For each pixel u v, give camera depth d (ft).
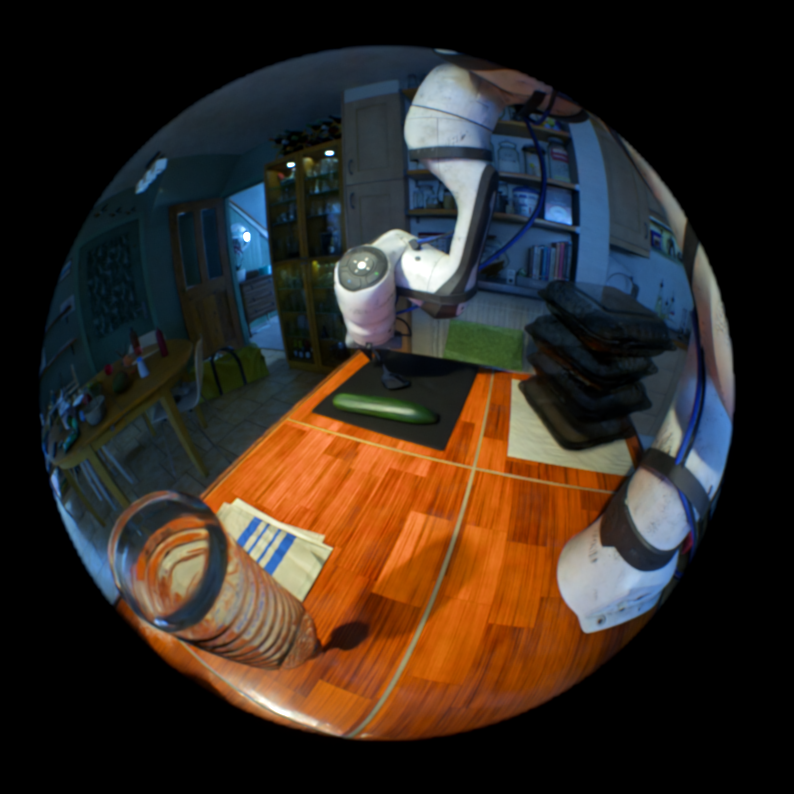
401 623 0.739
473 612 0.748
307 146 5.461
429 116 0.653
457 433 1.610
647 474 0.503
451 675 0.536
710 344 0.190
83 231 2.537
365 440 1.595
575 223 3.521
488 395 1.941
